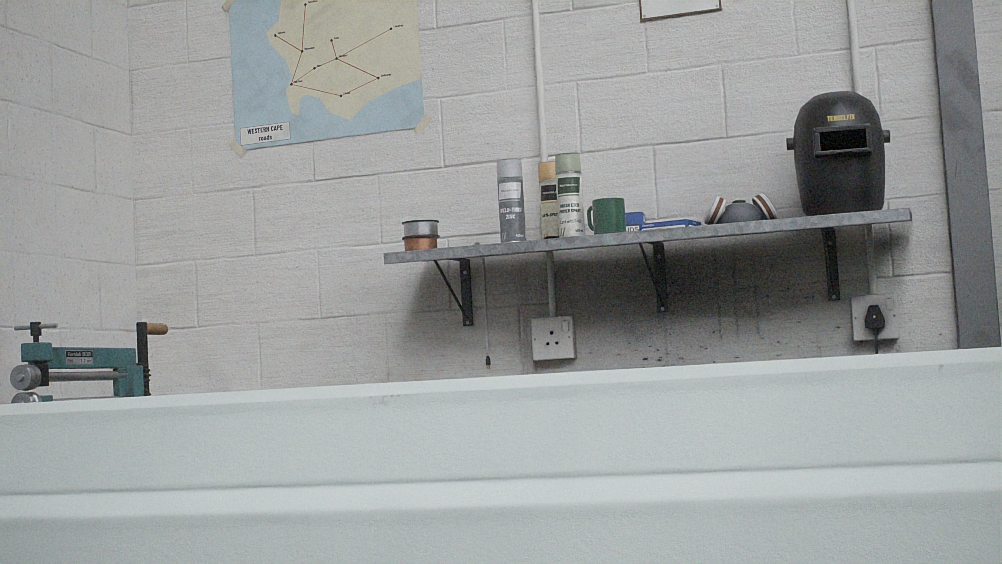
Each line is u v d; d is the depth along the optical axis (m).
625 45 3.844
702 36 3.782
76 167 4.001
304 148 4.116
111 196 4.166
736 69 3.749
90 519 0.528
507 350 3.898
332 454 0.527
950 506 0.436
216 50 4.221
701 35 3.783
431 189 3.990
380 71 4.050
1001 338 3.512
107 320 4.093
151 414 0.556
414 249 3.693
